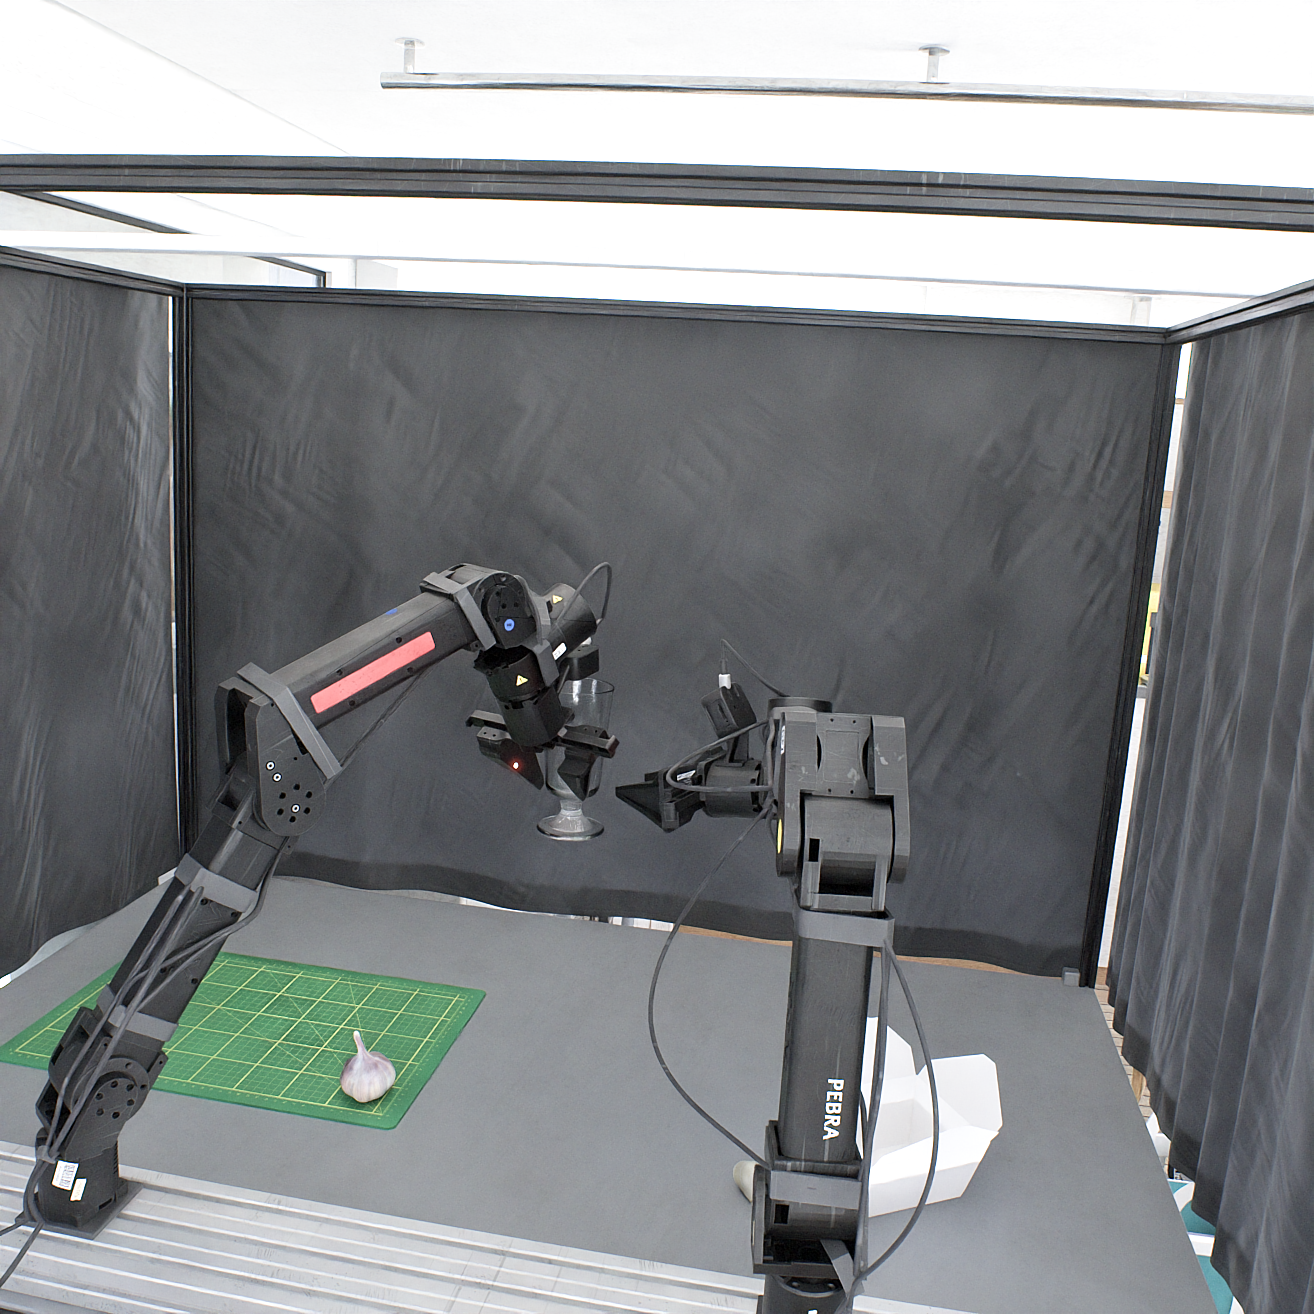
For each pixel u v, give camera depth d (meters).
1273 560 1.058
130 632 1.595
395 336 1.590
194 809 1.744
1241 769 1.093
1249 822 1.085
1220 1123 1.073
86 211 1.675
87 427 1.473
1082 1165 1.167
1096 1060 1.370
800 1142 0.835
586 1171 1.116
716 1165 1.137
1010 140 2.102
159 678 1.687
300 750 0.986
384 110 2.162
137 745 1.641
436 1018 1.375
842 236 3.315
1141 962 1.353
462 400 1.599
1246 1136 0.993
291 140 2.375
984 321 1.431
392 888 1.736
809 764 0.833
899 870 0.810
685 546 1.582
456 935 1.601
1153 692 1.443
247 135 2.207
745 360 1.526
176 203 1.868
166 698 1.709
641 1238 1.028
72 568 1.475
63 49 1.680
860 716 0.868
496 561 1.620
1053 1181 1.139
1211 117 1.855
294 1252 0.934
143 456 1.592
